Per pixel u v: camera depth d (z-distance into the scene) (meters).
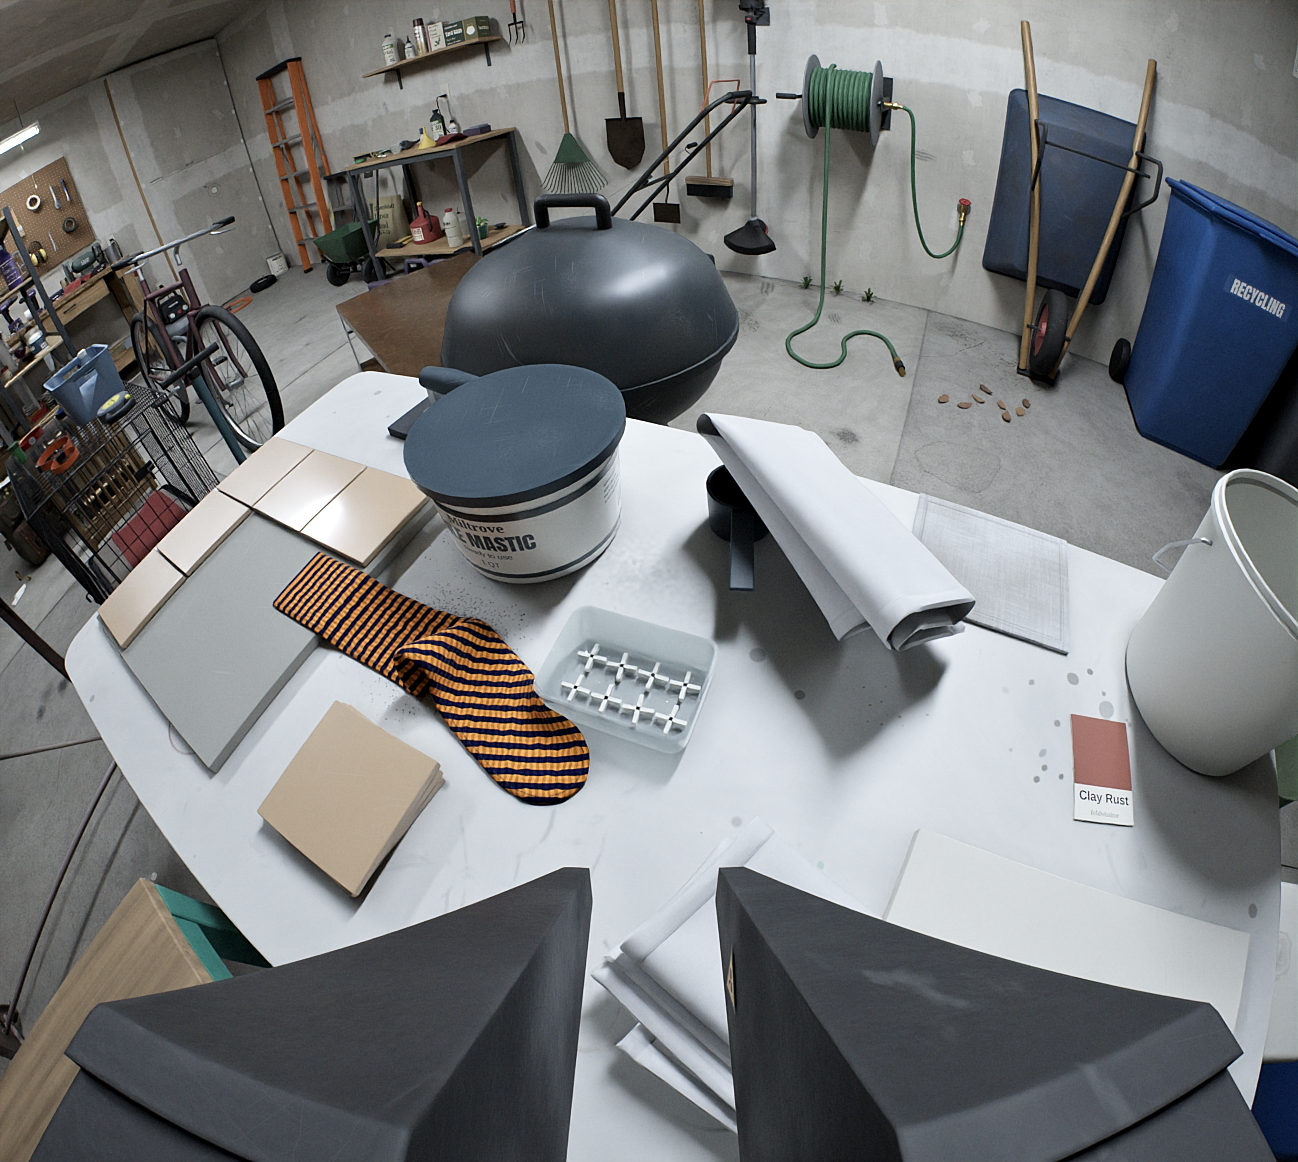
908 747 0.356
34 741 1.154
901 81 1.703
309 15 2.283
